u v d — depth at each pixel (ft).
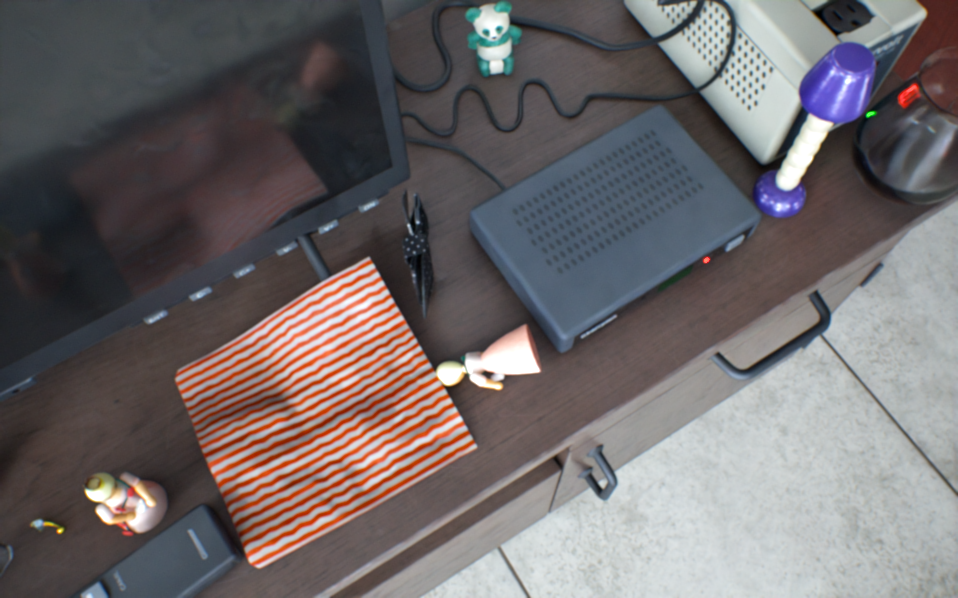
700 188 2.095
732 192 2.090
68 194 1.485
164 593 1.752
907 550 3.578
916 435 3.792
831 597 3.502
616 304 1.967
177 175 1.601
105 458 1.944
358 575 1.848
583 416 1.969
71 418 1.987
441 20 2.501
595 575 3.555
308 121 1.685
